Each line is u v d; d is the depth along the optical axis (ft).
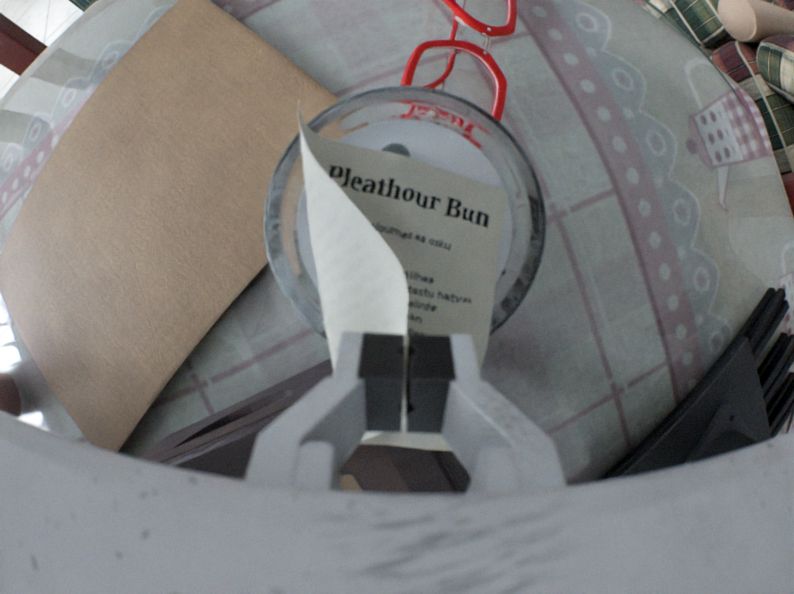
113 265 0.683
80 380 0.704
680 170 0.693
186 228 0.677
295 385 0.582
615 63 0.674
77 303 0.689
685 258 0.710
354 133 0.415
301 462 0.194
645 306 0.719
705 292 0.716
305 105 0.659
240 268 0.684
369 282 0.347
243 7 0.664
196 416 0.739
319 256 0.360
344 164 0.389
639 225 0.705
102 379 0.703
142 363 0.699
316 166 0.315
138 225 0.676
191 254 0.681
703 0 1.662
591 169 0.697
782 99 1.630
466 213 0.417
